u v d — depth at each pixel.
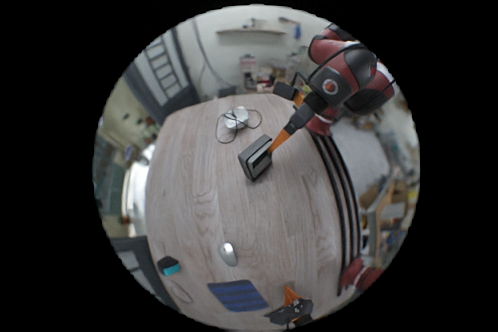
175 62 0.403
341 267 0.202
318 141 0.448
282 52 0.725
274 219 0.328
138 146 1.388
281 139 0.224
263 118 0.517
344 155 1.493
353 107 0.155
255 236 0.303
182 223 0.297
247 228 0.313
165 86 0.523
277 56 0.797
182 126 0.497
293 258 0.264
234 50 0.647
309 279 0.207
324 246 0.274
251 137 0.460
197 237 0.283
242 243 0.290
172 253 0.228
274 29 0.355
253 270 0.243
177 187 0.354
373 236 0.330
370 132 2.112
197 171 0.387
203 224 0.307
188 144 0.441
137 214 0.856
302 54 0.638
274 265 0.253
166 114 0.740
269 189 0.371
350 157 1.488
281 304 0.142
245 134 0.466
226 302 0.143
